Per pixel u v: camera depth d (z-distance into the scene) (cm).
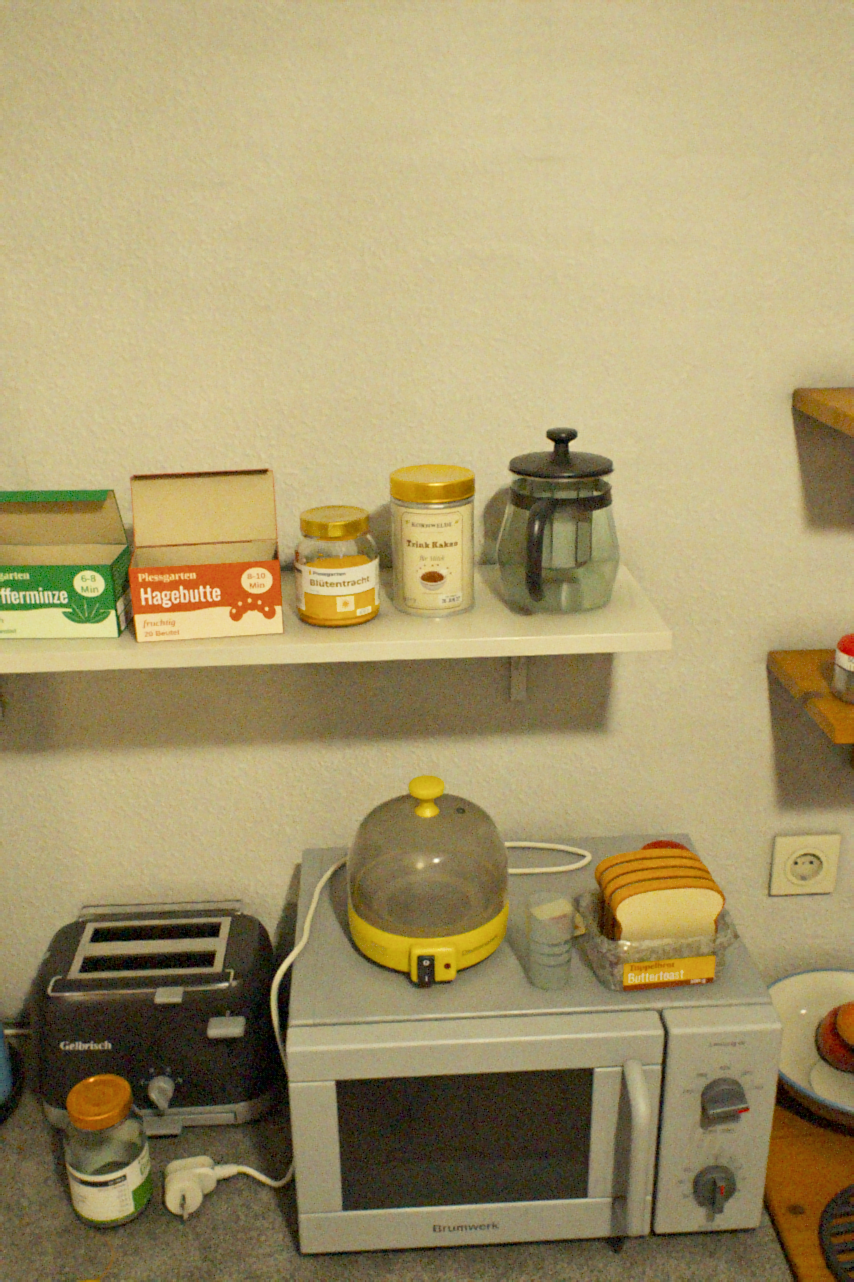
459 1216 109.1
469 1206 108.9
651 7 107.5
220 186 111.1
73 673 128.2
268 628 106.8
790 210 114.5
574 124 110.7
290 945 142.3
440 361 118.1
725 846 140.3
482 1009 105.4
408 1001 106.6
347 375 118.1
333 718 131.7
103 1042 122.0
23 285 113.4
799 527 126.3
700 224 114.6
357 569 106.4
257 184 111.2
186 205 111.6
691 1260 110.4
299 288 114.8
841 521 126.3
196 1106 125.6
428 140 110.6
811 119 111.6
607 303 116.8
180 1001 118.5
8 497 105.0
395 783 135.0
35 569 104.5
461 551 109.3
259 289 114.7
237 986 122.3
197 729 131.3
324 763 133.6
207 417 118.9
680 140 111.7
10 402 117.4
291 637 106.2
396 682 130.5
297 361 117.4
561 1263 110.4
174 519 109.2
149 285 114.0
